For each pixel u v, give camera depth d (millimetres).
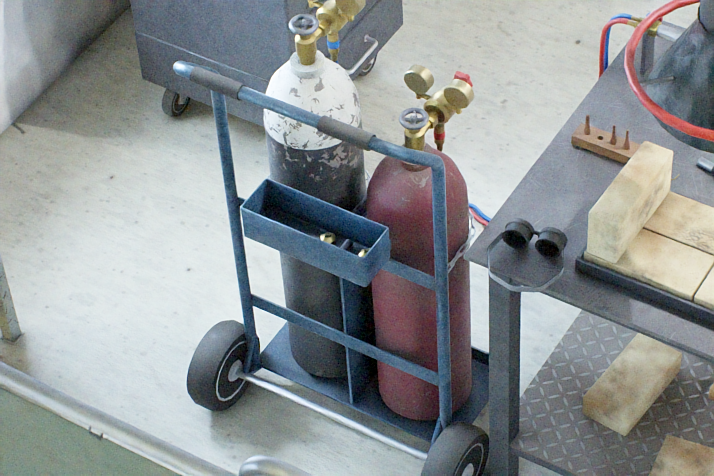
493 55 5693
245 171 5426
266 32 5080
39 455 2688
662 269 3927
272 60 5143
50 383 4963
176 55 5344
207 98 5400
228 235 5271
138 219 5323
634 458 4435
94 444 2570
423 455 4624
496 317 4173
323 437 4818
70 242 5278
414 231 4248
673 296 3895
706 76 3493
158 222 5313
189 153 5481
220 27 5164
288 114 3882
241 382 4882
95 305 5128
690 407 4522
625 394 4474
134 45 5786
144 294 5146
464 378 4682
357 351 4679
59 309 5124
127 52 5767
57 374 4981
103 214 5341
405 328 4484
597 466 4425
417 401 4668
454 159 5423
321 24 4195
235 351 4789
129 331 5065
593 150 4205
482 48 5715
